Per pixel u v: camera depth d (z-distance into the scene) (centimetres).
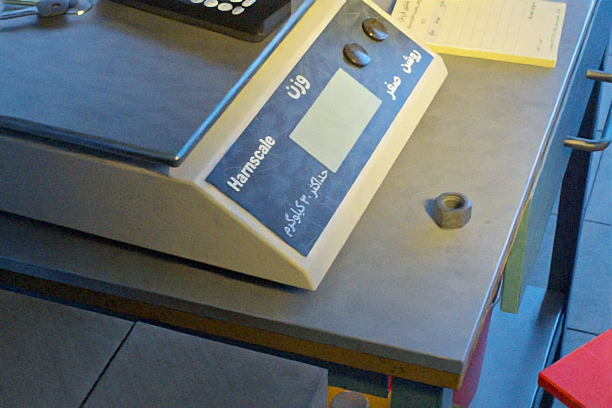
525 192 101.5
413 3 122.5
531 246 113.1
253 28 98.1
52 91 94.4
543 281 224.8
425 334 89.2
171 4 100.9
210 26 100.1
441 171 103.5
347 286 93.1
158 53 98.3
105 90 94.5
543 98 111.5
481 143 106.4
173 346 82.2
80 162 92.1
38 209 96.2
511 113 109.8
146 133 90.3
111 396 78.9
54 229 98.2
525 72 114.7
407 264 94.9
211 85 94.9
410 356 88.4
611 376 96.5
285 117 97.3
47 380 79.9
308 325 90.0
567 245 187.6
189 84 95.0
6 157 94.5
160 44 99.3
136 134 90.2
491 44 116.8
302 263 90.2
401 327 89.8
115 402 78.5
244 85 95.9
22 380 79.9
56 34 100.6
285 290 92.8
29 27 101.5
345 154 98.2
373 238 97.2
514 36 117.8
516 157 104.9
